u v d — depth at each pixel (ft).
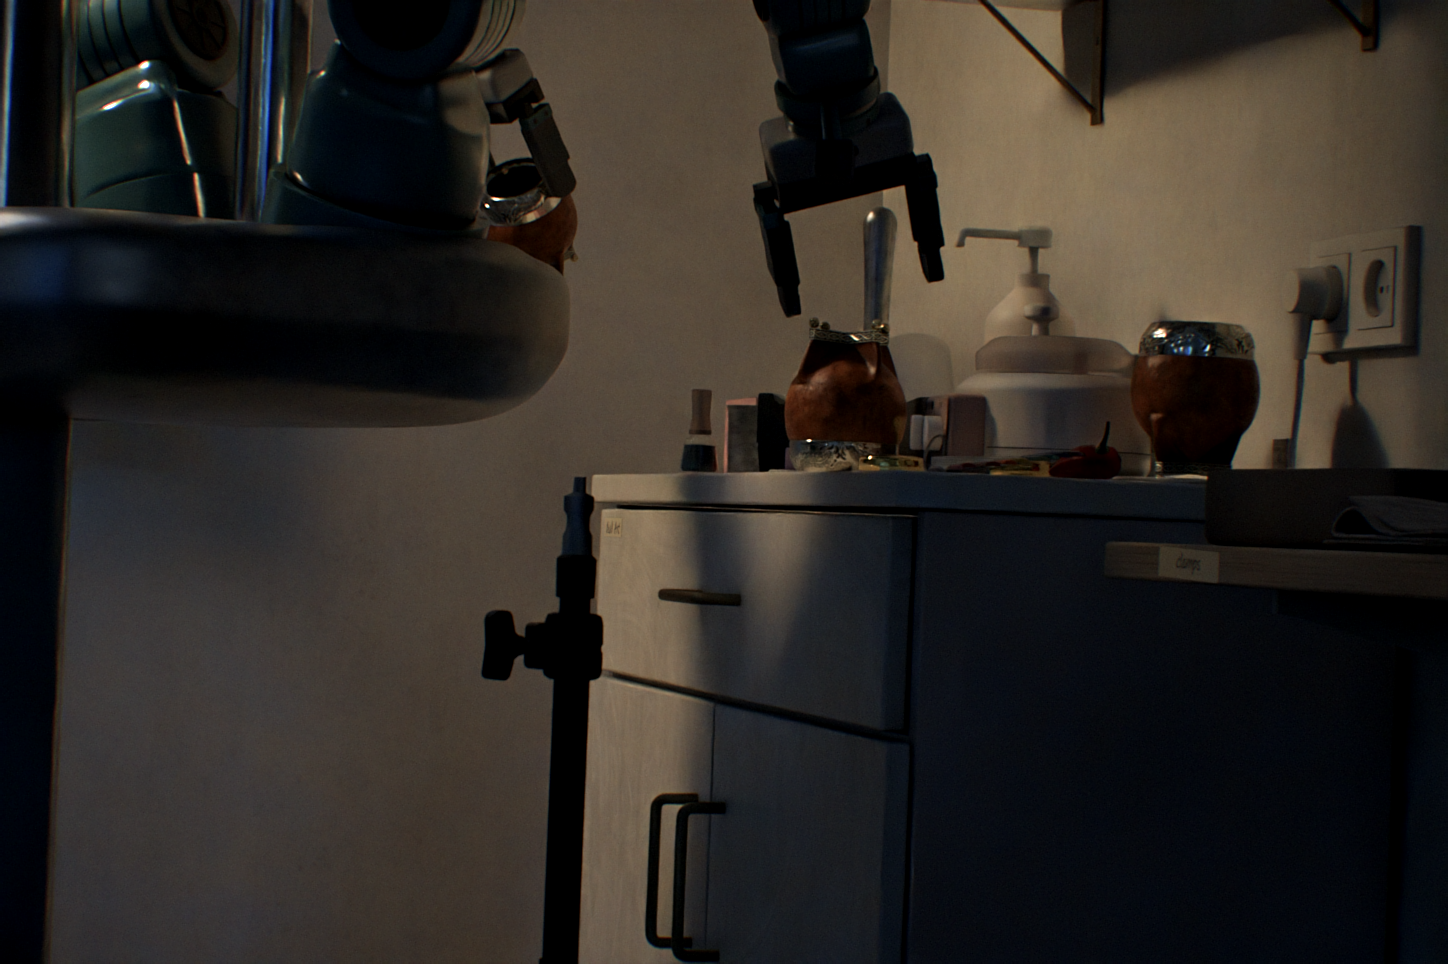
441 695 11.033
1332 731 7.520
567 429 11.146
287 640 10.901
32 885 7.461
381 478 10.983
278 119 8.015
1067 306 9.745
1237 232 8.621
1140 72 9.291
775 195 7.595
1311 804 7.506
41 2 7.488
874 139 7.493
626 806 9.423
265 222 7.625
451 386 7.517
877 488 7.358
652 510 9.313
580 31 11.161
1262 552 6.010
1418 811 7.542
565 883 5.807
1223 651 7.451
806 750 7.812
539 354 7.644
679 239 11.248
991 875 7.308
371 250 7.328
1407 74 7.749
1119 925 7.385
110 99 8.406
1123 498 7.376
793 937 7.847
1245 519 6.544
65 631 10.716
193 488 10.823
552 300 7.664
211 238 7.084
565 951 5.806
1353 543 5.785
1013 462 7.432
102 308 6.956
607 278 11.183
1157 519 7.609
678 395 11.246
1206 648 7.441
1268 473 6.463
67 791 10.716
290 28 8.027
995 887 7.310
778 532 8.119
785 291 7.665
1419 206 7.663
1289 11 8.378
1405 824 7.600
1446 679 7.443
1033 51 9.512
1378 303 7.818
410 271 7.371
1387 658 7.556
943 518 7.281
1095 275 9.546
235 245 7.111
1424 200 7.641
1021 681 7.327
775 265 7.628
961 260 10.643
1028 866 7.330
